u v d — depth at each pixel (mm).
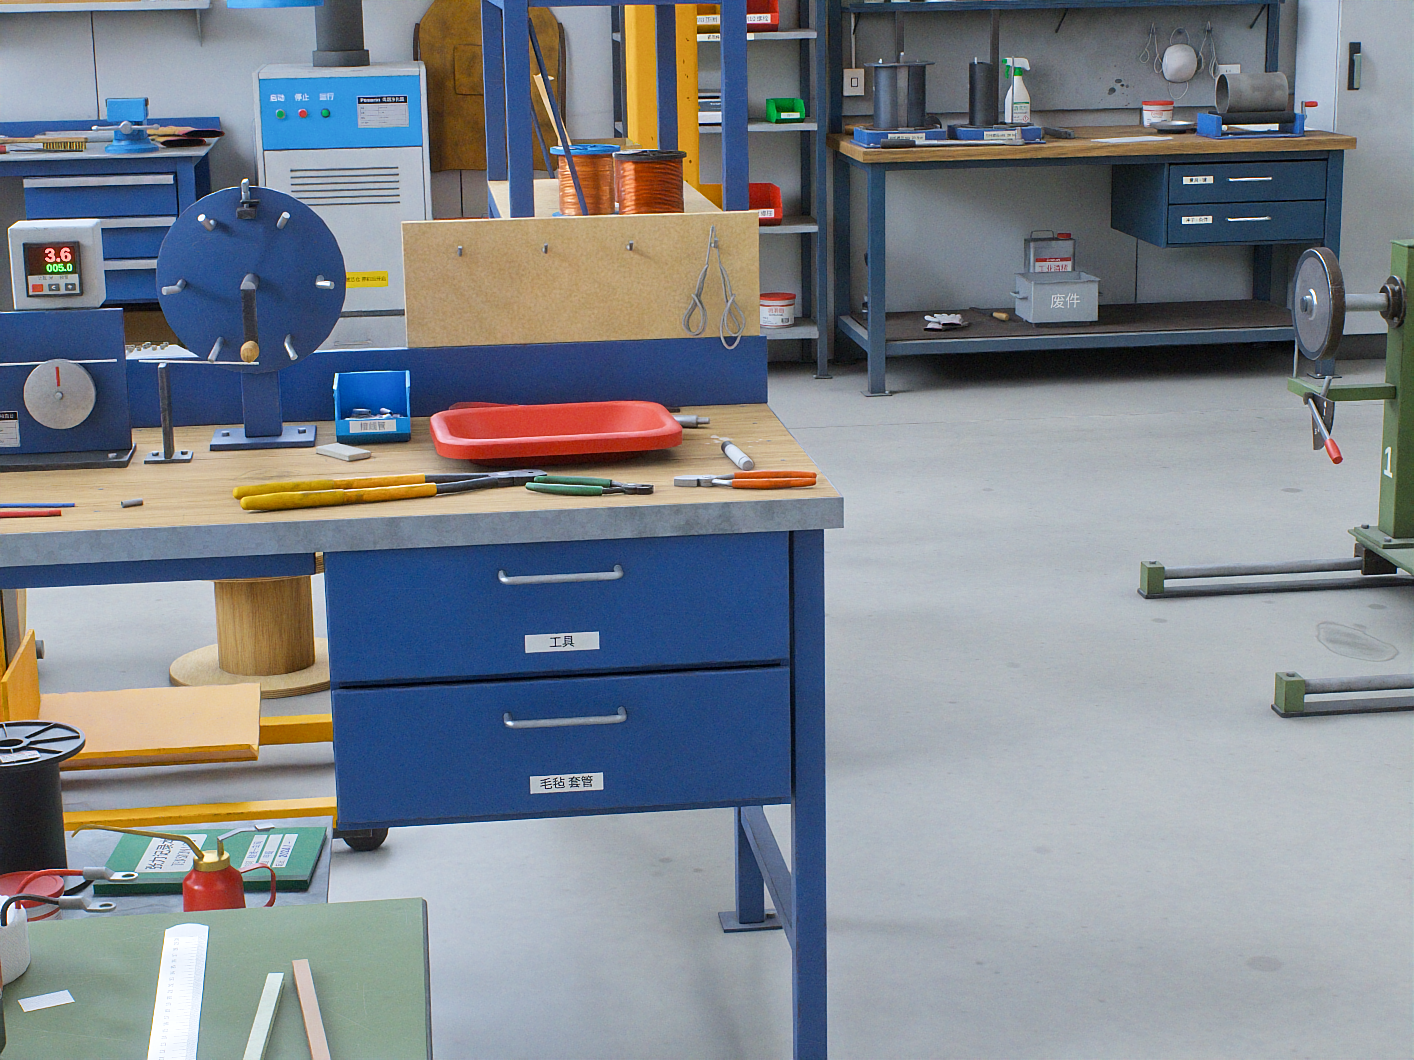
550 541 2943
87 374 3216
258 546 2899
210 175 8243
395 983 1601
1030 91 8548
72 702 4343
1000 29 8485
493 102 5060
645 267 3511
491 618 2962
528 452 3123
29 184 7492
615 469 3148
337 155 7752
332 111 7719
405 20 8266
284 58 8245
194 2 8010
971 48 8488
